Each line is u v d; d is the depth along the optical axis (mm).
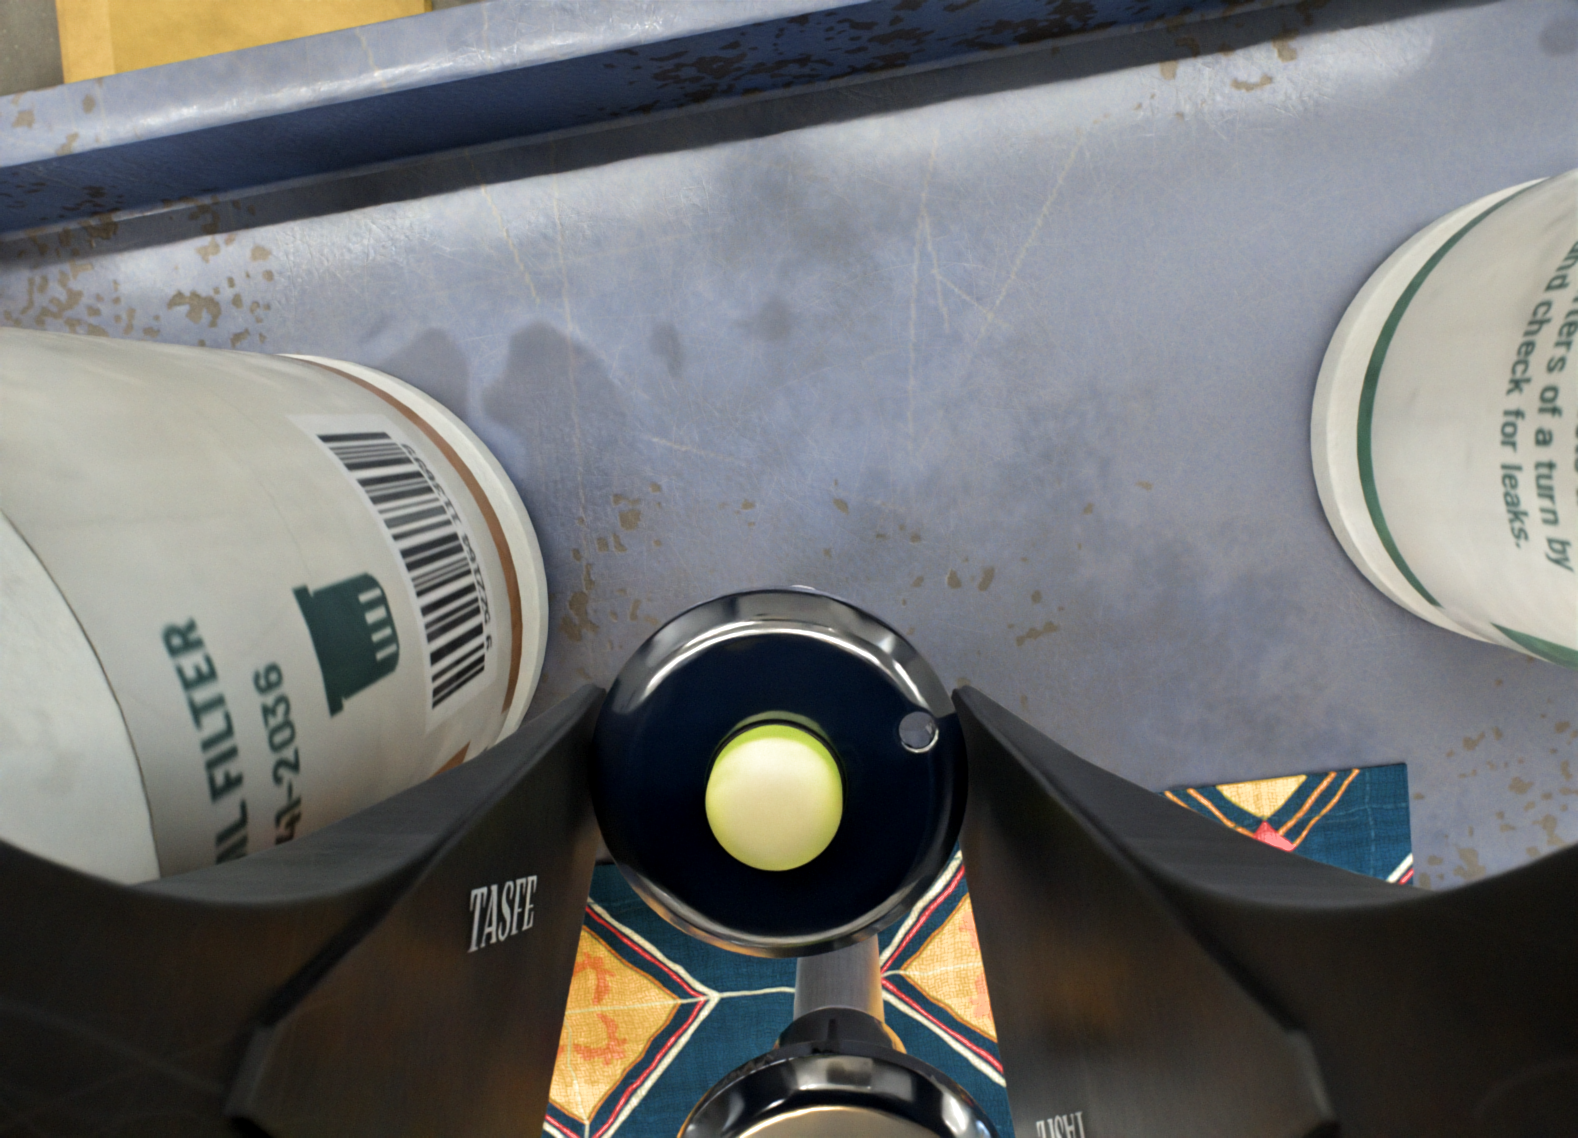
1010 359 223
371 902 70
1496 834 232
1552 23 207
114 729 96
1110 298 220
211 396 146
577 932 129
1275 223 216
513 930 100
